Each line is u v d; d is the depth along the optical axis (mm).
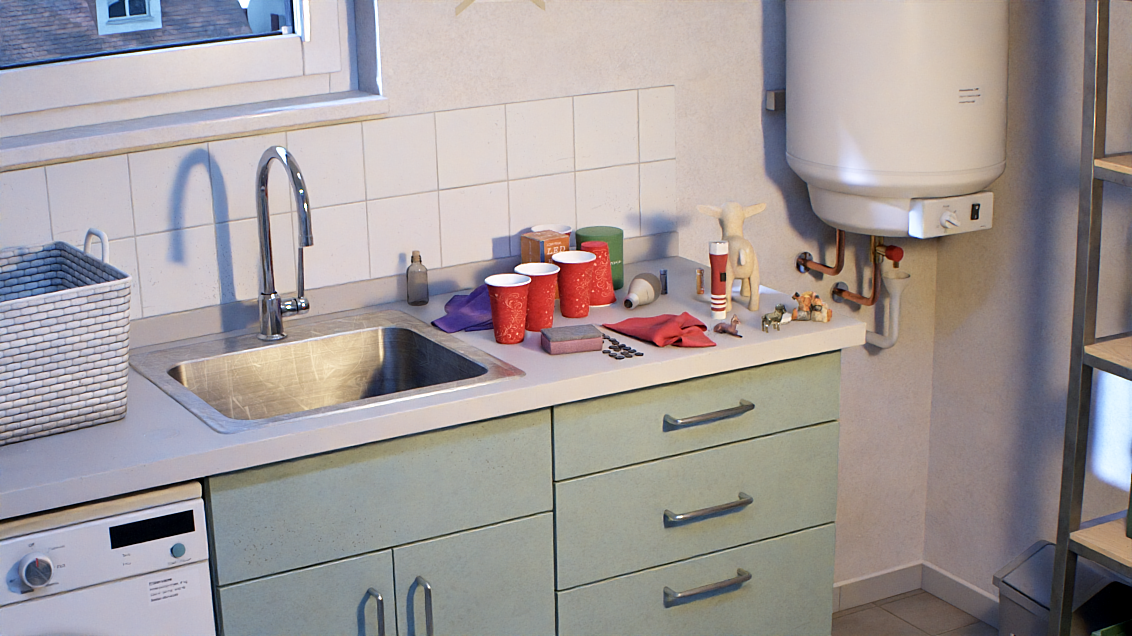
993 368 4016
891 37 3348
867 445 4195
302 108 3289
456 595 3116
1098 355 3174
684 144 3709
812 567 3454
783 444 3325
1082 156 3092
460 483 3047
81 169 3172
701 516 3294
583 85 3562
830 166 3510
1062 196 3694
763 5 3683
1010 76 3746
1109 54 3470
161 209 3262
